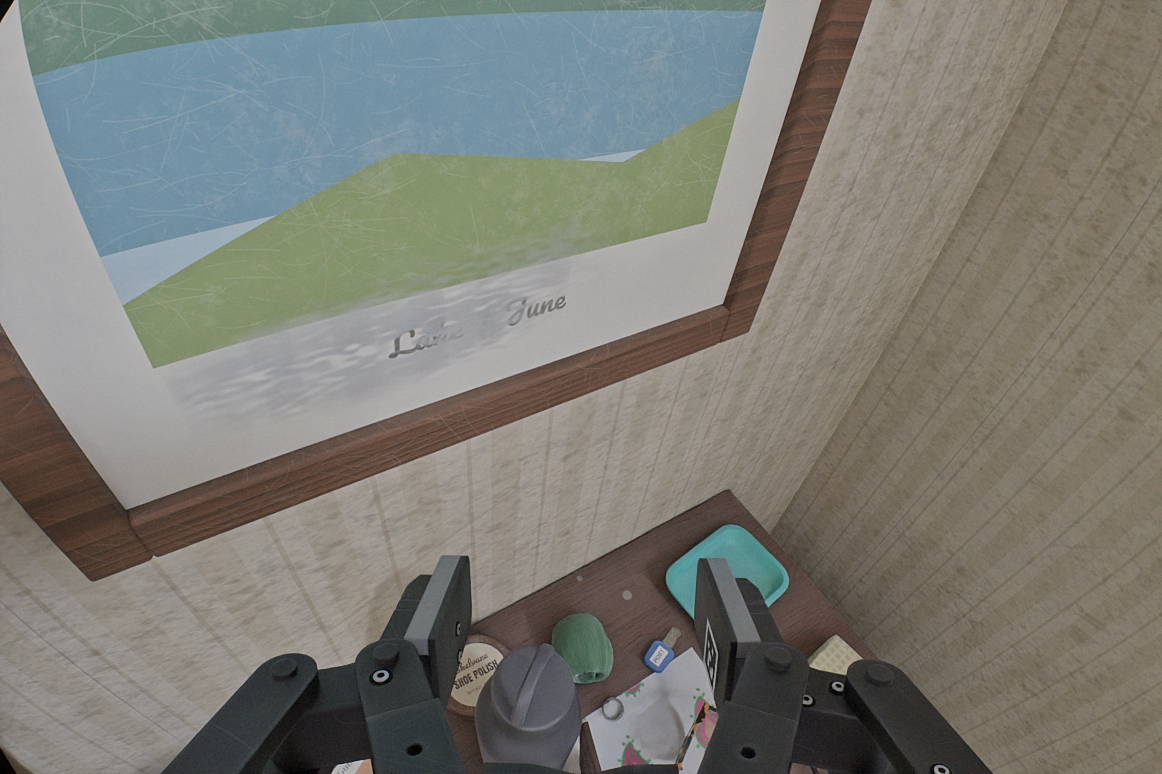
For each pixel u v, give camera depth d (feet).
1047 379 1.939
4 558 0.829
